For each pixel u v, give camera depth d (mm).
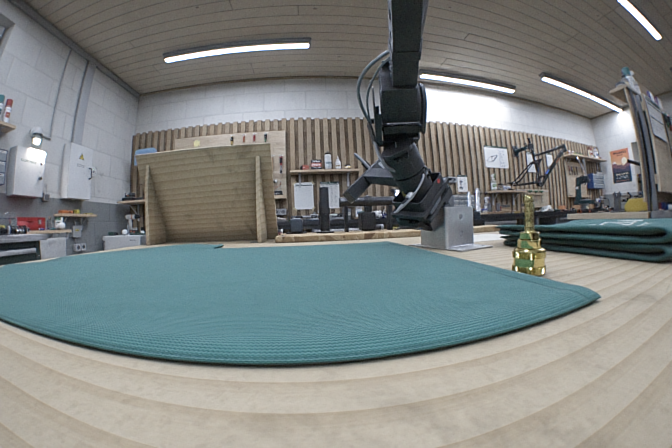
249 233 857
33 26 932
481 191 3017
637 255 162
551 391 55
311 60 2597
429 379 80
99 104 2062
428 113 3038
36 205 1361
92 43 1590
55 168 1562
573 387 52
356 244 558
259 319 138
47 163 1463
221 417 63
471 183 3027
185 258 394
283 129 2863
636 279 118
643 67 1382
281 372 91
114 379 71
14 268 217
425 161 2983
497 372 75
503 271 205
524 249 196
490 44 2070
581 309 106
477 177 3034
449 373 81
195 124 2850
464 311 129
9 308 96
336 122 2917
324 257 381
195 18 1716
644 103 632
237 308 156
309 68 2761
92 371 72
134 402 62
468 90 3084
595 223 318
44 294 141
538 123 3167
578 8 1160
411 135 413
